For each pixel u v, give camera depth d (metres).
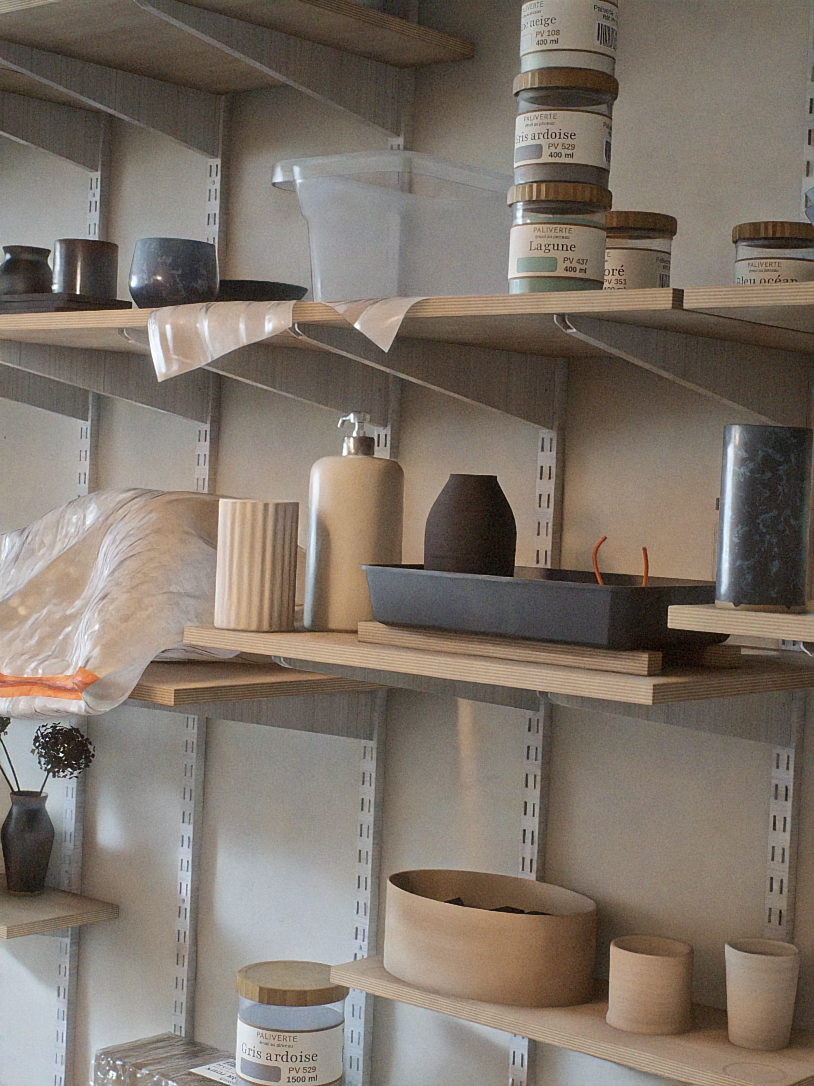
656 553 2.045
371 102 2.228
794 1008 1.931
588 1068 2.099
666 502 2.037
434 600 1.695
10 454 2.787
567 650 1.623
